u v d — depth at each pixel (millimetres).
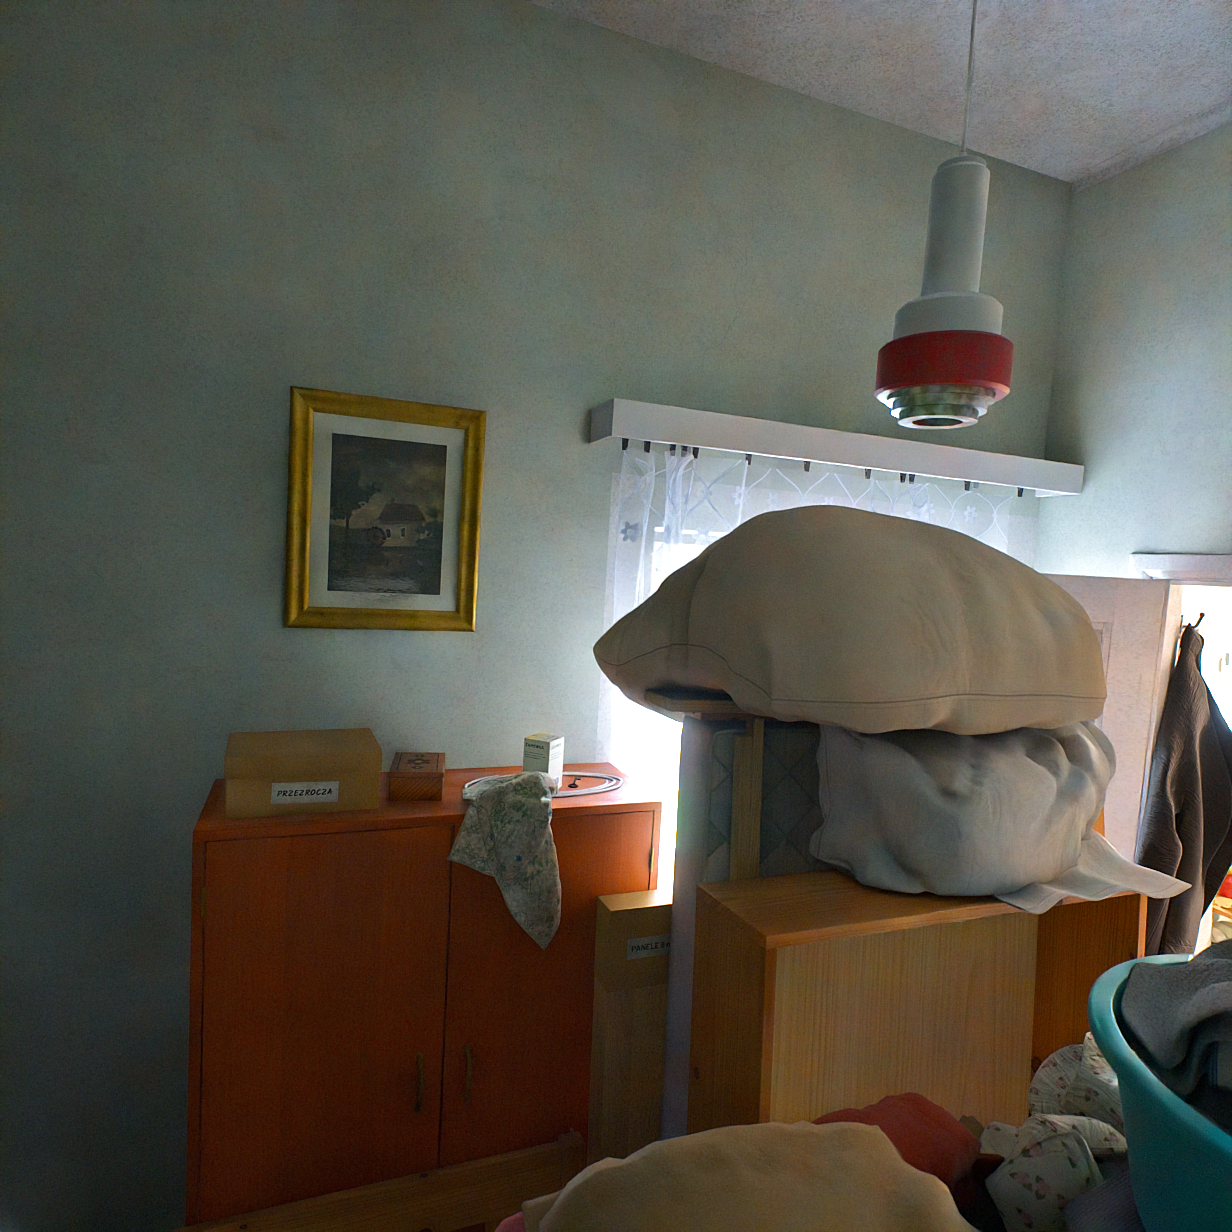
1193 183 1905
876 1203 582
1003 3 1549
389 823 1356
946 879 1098
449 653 1687
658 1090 1507
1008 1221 759
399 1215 1386
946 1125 810
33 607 1403
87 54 1357
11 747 1410
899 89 1839
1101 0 1526
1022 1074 1385
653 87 1738
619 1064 1473
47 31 1334
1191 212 1907
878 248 1996
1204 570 1843
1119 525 2056
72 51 1349
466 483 1633
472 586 1661
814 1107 1218
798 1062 1204
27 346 1364
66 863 1458
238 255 1470
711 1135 648
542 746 1551
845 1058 1238
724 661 1080
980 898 1122
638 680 1414
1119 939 1248
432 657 1674
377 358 1578
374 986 1373
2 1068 1451
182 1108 1573
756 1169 606
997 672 1044
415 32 1548
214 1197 1307
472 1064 1455
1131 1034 711
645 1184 591
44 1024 1469
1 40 1313
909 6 1572
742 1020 1010
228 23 1430
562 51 1657
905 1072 1285
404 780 1453
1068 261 2218
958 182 906
